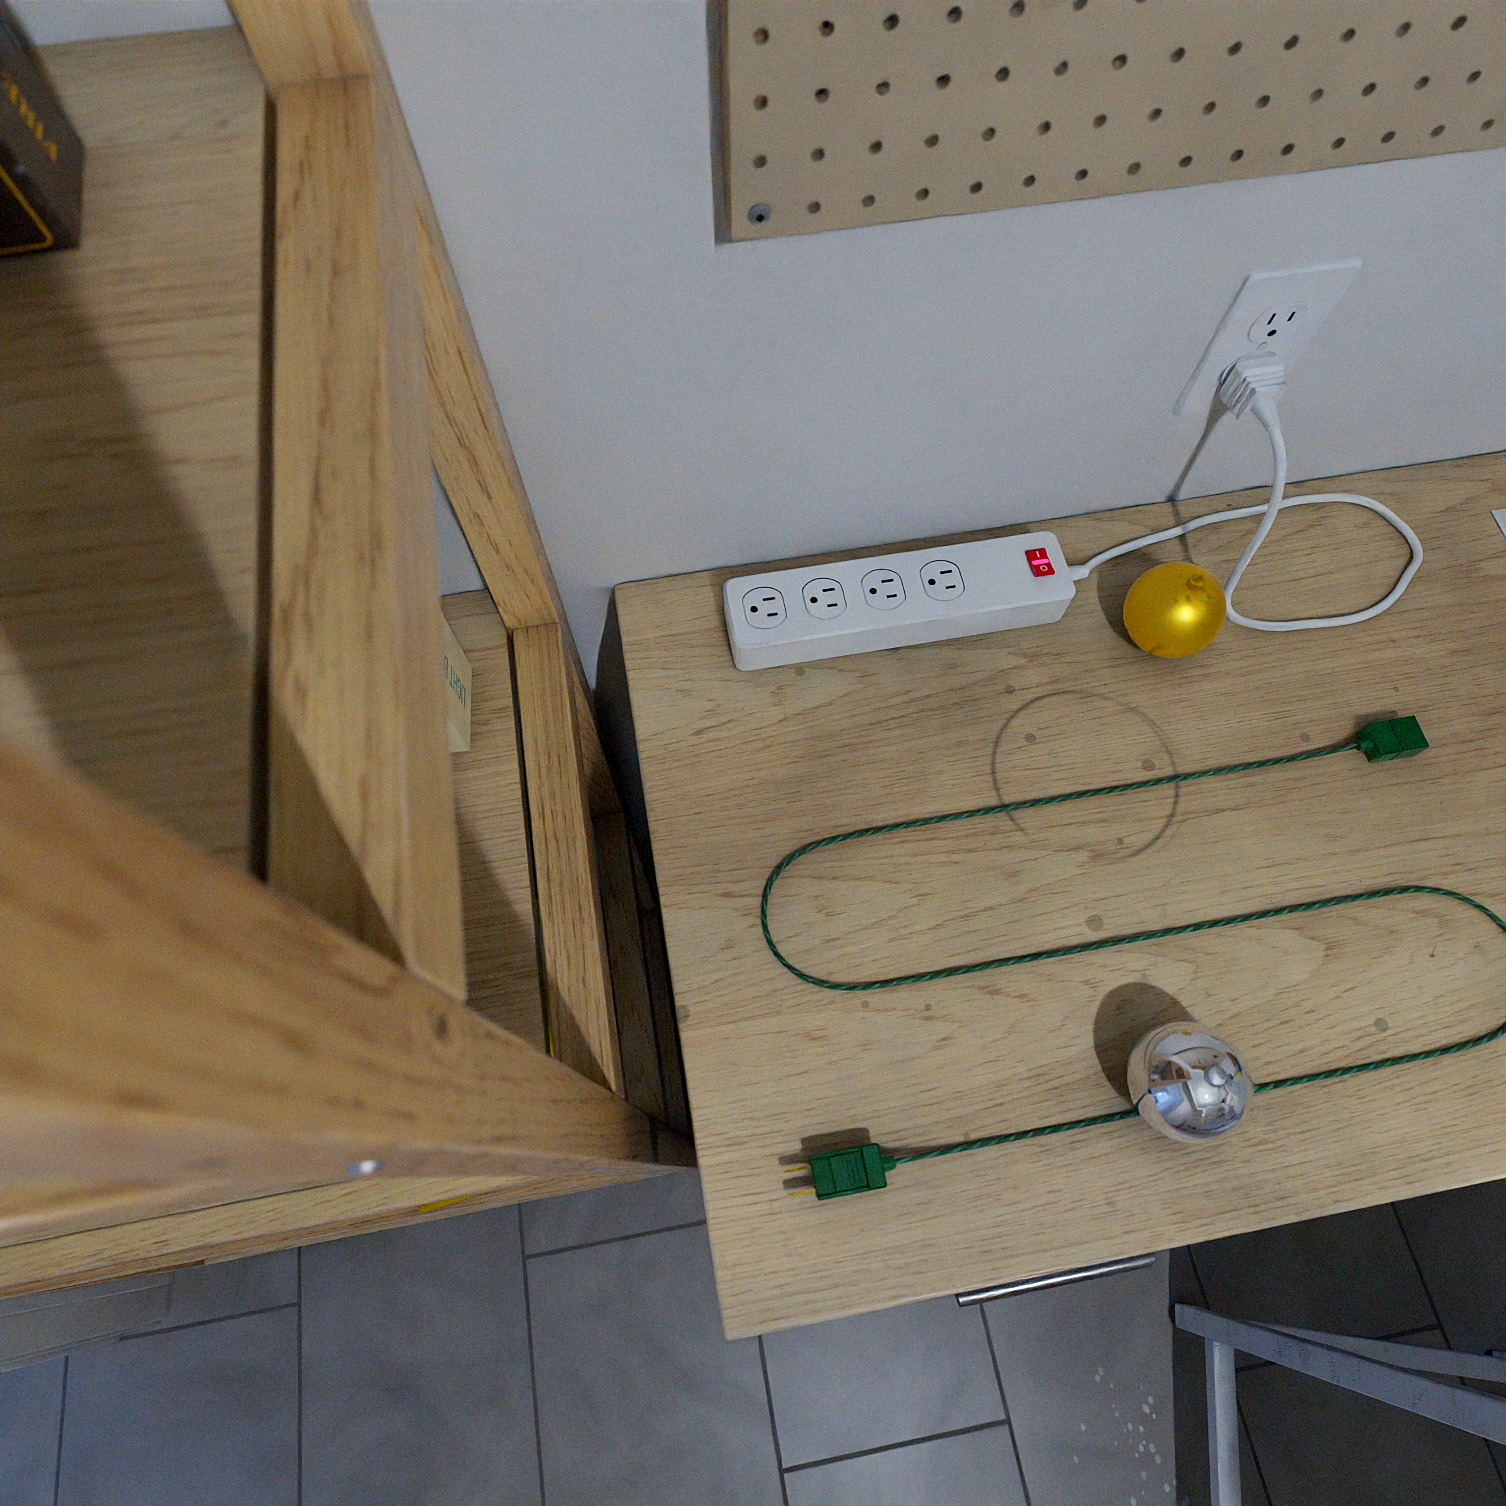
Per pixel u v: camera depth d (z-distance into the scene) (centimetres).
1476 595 73.7
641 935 102.3
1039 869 65.1
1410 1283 135.6
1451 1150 58.5
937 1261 56.0
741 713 69.4
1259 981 62.3
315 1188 55.5
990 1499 125.6
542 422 57.6
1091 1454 127.6
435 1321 133.0
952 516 74.0
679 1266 135.8
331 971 17.7
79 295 30.7
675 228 47.5
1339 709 69.9
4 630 26.0
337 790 24.3
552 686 67.9
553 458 60.5
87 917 10.9
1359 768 68.1
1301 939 63.4
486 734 66.5
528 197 44.7
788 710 69.6
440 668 30.2
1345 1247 137.2
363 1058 18.5
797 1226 56.7
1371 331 63.5
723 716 69.3
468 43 38.5
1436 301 62.0
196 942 13.2
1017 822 66.4
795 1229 56.6
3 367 29.6
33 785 10.4
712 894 64.3
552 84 40.4
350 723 25.0
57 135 31.5
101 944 11.1
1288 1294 134.9
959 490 71.2
